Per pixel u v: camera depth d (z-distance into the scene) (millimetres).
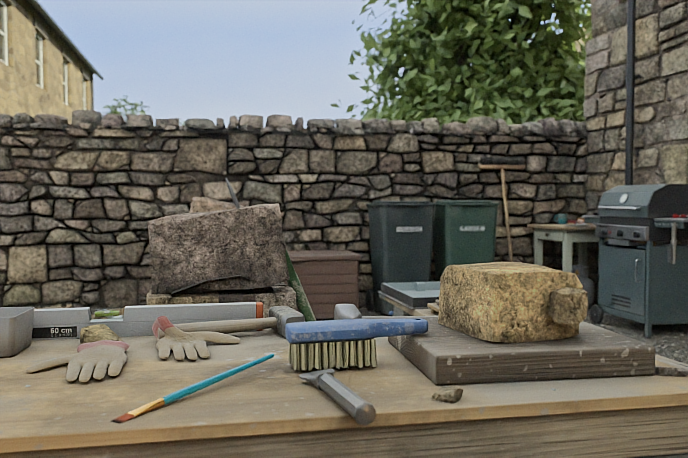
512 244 6504
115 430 773
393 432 847
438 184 6398
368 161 6201
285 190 6071
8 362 1097
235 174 6036
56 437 761
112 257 5804
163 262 1837
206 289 1843
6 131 5600
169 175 5897
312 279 5516
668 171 5442
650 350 996
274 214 1861
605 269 5304
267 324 1302
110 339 1207
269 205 1873
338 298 5564
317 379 927
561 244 6610
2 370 1046
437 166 6333
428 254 5699
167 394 914
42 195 5724
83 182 5719
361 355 1038
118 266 5827
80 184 5717
